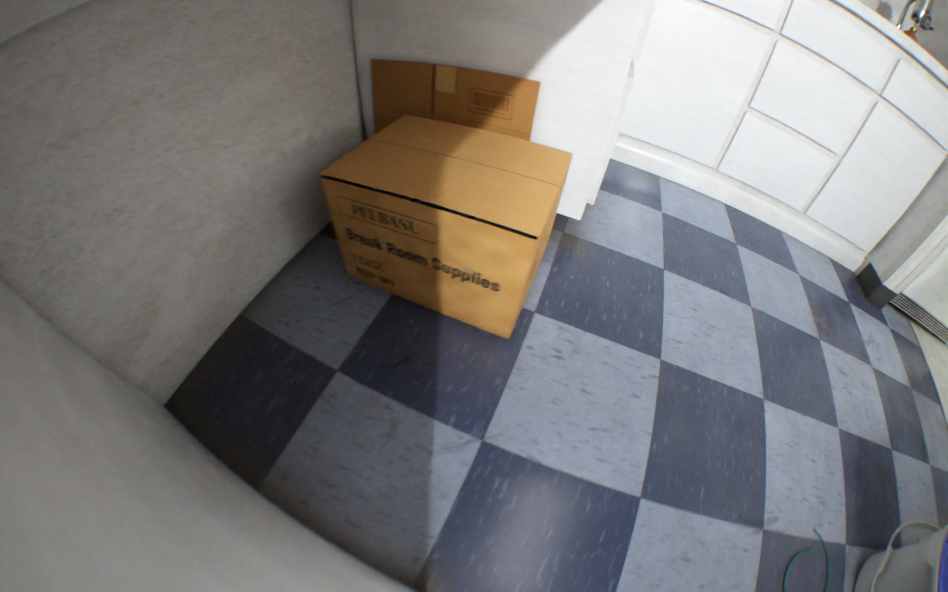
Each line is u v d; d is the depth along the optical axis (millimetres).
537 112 644
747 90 776
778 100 736
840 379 604
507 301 588
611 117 583
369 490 481
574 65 538
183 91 376
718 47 733
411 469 508
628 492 484
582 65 532
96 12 192
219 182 519
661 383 617
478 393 600
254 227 644
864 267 860
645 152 1136
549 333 688
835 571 312
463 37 577
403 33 610
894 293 723
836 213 840
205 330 597
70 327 314
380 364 627
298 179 714
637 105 1015
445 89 672
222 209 549
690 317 728
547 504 477
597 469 512
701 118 930
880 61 425
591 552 424
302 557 288
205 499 262
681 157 1084
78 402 197
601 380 621
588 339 681
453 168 561
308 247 821
